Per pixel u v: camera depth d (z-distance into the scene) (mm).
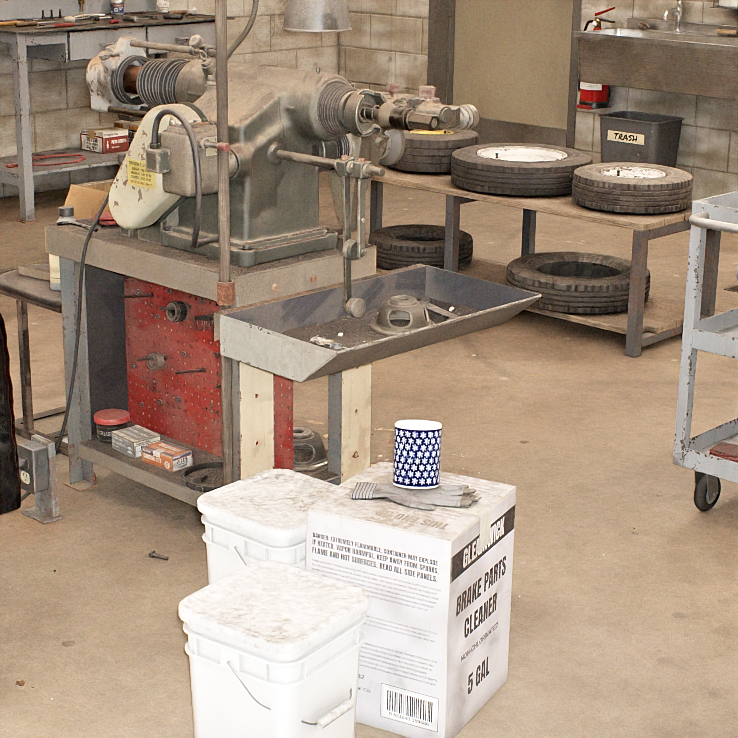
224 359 3358
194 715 2631
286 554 2916
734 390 4819
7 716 2858
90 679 2999
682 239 6935
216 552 3028
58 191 7830
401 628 2751
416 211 7453
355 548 2754
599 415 4569
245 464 3469
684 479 4076
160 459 3735
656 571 3518
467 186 5486
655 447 4310
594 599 3374
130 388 4032
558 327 5492
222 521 2992
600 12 7651
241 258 3391
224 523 2989
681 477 4090
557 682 3015
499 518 2840
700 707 2926
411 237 6224
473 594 2788
